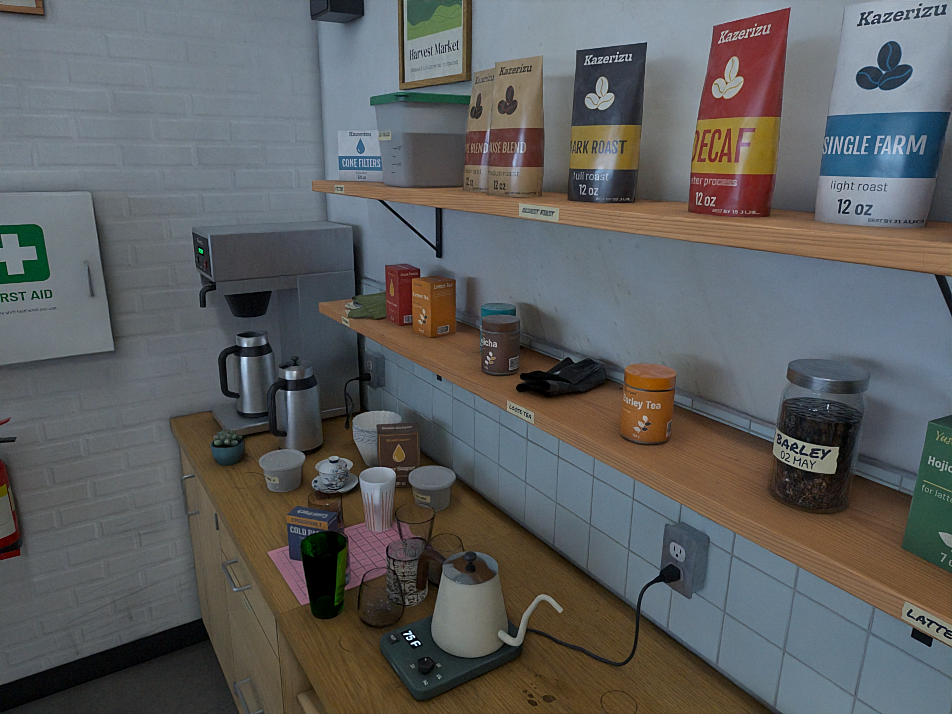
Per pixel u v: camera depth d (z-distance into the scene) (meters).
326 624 1.287
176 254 2.170
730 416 1.072
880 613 0.914
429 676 1.125
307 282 2.102
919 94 0.679
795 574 1.016
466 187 1.377
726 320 1.058
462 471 1.839
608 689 1.135
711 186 0.840
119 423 2.203
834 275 0.904
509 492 1.655
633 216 0.880
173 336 2.227
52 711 2.226
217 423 2.239
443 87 1.643
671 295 1.143
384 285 2.078
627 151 1.023
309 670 1.191
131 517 2.298
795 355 0.968
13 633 2.186
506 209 1.111
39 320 1.894
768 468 0.928
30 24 1.829
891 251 0.621
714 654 1.175
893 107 0.694
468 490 1.804
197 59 2.066
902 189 0.699
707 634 1.181
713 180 0.837
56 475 2.139
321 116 2.311
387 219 2.007
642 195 1.164
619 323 1.257
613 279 1.253
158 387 2.241
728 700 1.114
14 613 2.173
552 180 1.356
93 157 1.982
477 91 1.334
